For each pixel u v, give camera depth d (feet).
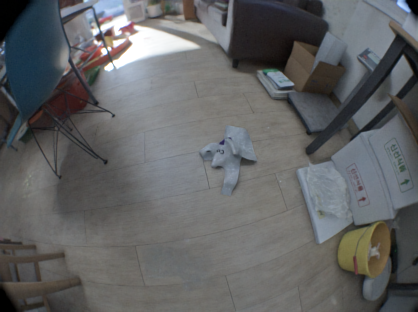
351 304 1.124
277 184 2.082
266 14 1.824
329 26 1.957
